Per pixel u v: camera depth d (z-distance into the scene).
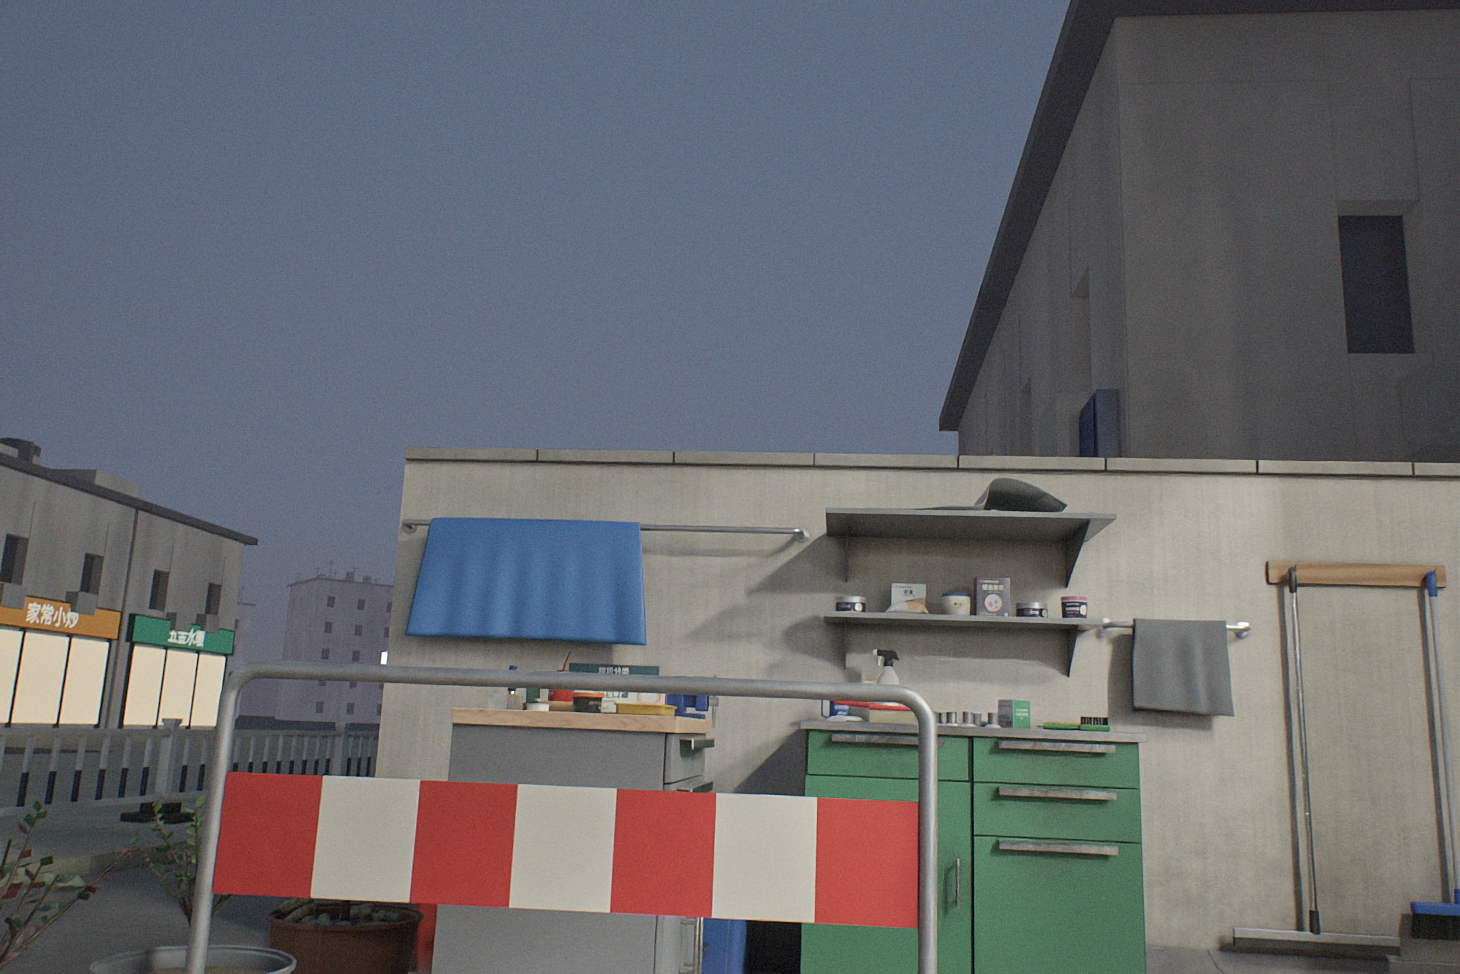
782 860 1.774
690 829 1.790
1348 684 4.348
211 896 1.805
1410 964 4.121
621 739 2.605
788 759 4.494
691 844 1.785
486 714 2.637
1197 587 4.476
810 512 4.687
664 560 4.706
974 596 4.416
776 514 4.699
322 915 3.129
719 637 4.619
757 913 1.760
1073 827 3.857
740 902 1.764
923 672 4.511
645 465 4.797
